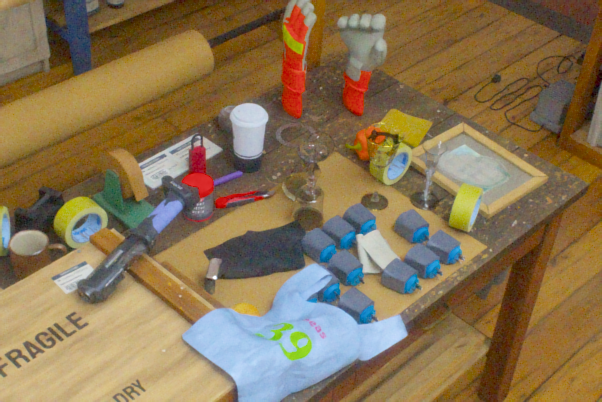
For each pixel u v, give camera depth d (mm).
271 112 2646
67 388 1732
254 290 2109
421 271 2152
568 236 3653
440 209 2361
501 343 2839
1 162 2294
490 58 4630
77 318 1860
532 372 3124
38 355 1787
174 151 2473
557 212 2406
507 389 2997
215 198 2346
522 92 4412
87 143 3935
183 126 4065
